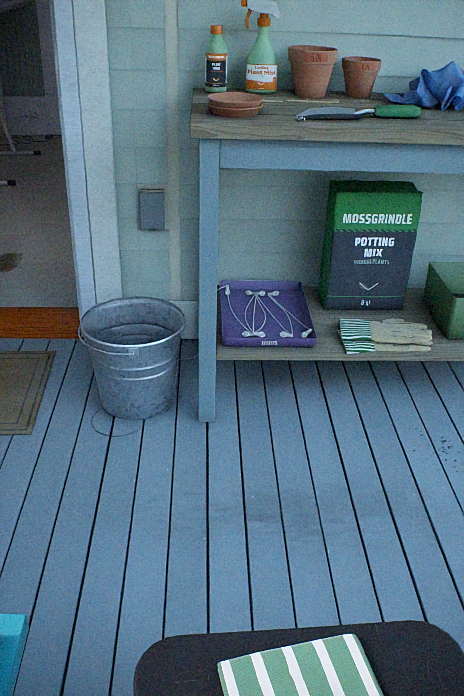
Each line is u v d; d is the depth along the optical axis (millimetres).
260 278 2091
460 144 1422
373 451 1722
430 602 1318
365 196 1755
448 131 1407
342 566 1393
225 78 1686
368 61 1635
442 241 2048
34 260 2707
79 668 1173
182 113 1826
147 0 1673
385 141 1414
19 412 1813
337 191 1746
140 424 1793
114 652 1210
